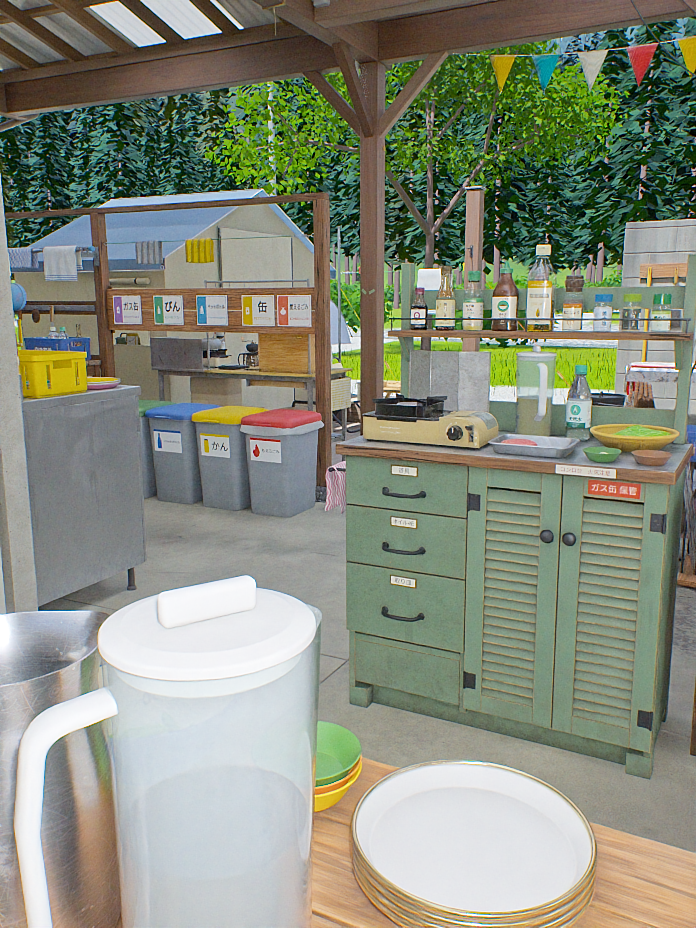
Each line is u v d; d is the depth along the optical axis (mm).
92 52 6109
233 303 5009
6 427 2736
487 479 2097
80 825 494
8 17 5491
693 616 3124
